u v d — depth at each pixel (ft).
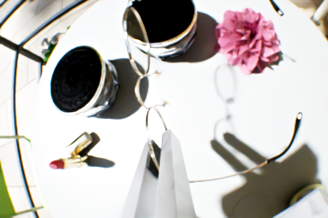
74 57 0.657
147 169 0.366
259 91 0.680
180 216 0.210
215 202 0.647
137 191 0.301
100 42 0.859
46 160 0.828
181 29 0.586
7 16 1.770
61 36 2.582
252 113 0.674
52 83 0.663
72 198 0.766
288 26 0.686
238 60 0.708
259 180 0.625
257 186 0.623
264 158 0.636
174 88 0.750
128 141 0.753
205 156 0.686
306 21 0.665
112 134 0.771
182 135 0.716
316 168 0.565
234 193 0.638
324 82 0.610
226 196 0.643
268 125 0.653
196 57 0.752
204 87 0.727
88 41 0.878
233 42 0.673
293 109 0.637
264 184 0.617
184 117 0.725
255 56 0.622
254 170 0.637
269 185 0.611
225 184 0.653
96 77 0.619
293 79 0.653
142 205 0.279
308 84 0.632
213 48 0.744
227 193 0.644
